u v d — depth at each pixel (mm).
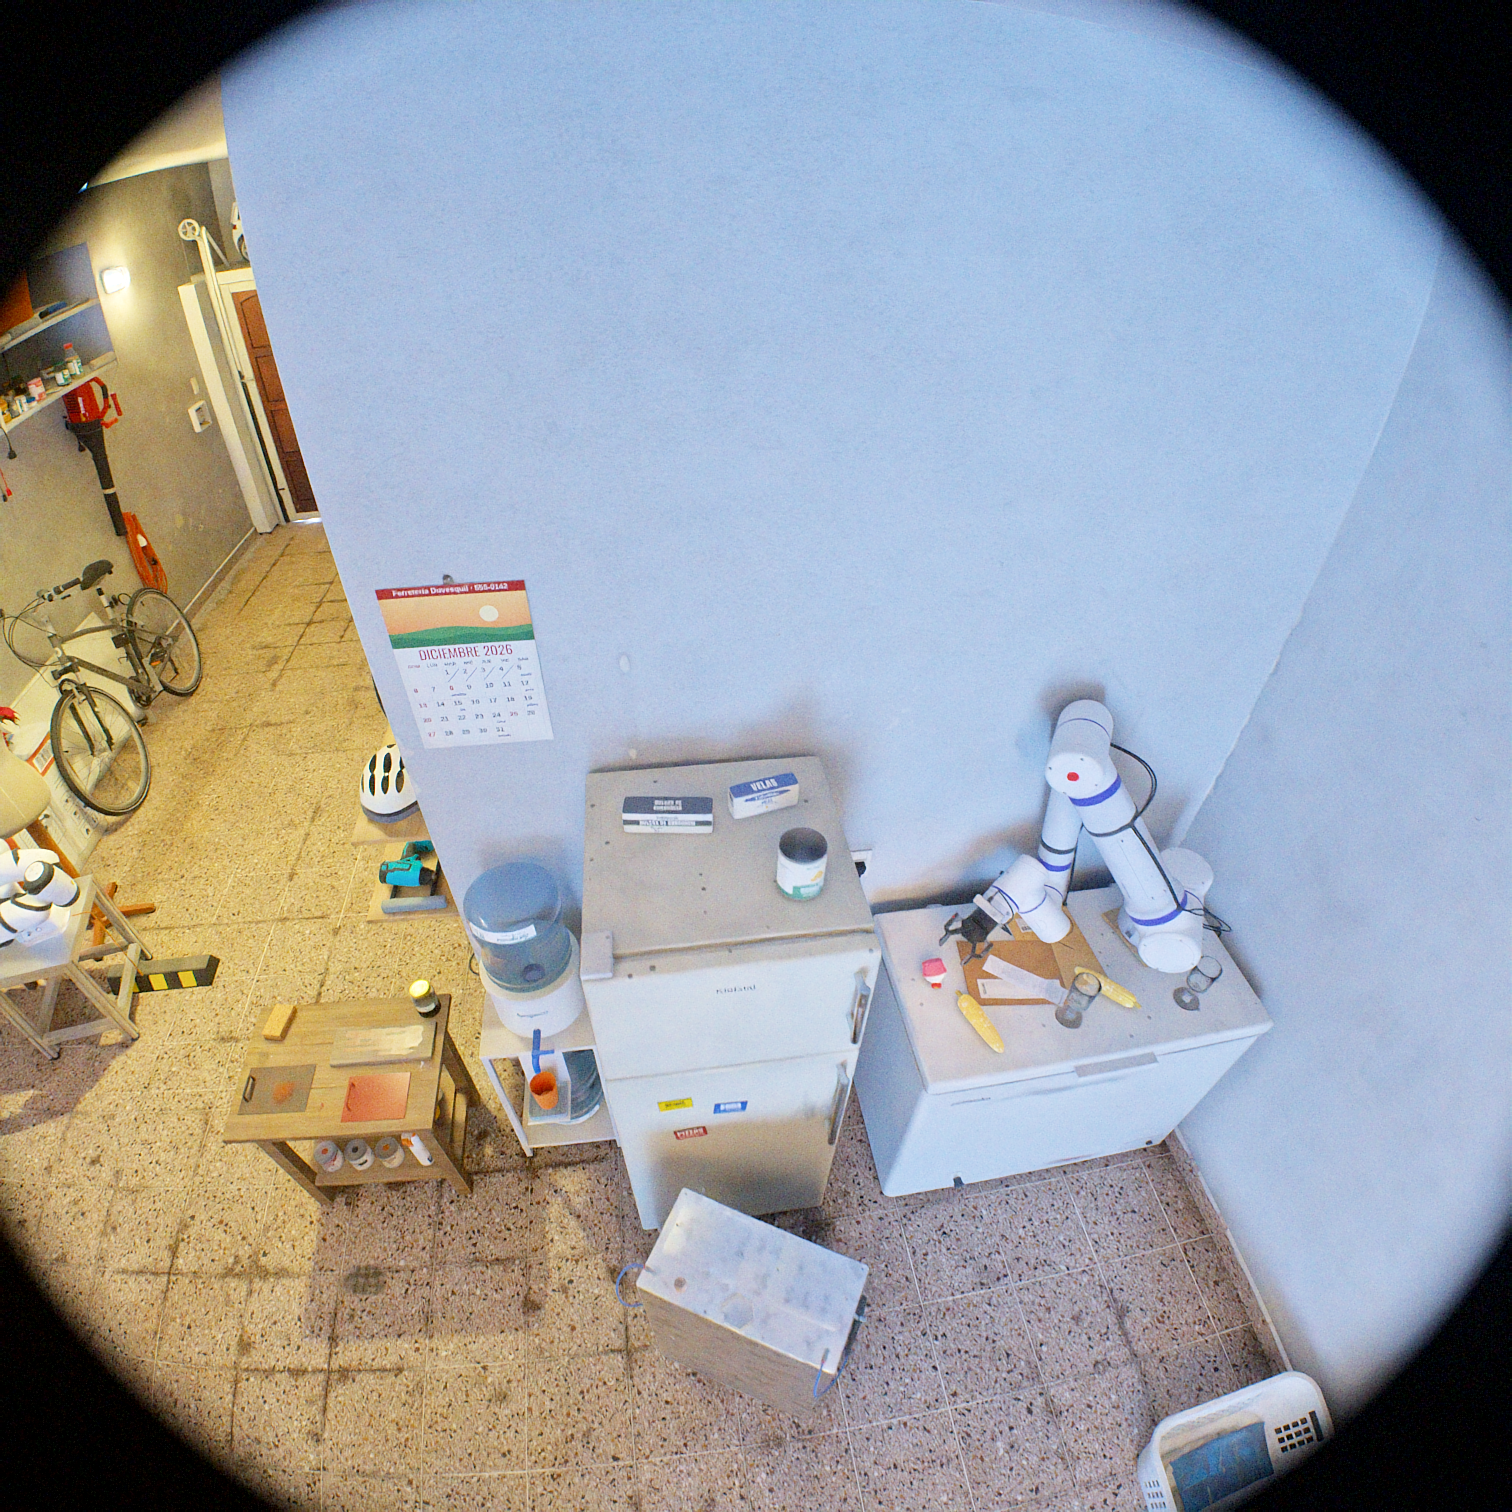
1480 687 1422
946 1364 2094
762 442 1444
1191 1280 2248
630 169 1118
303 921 3267
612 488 1459
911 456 1503
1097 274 1312
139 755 4084
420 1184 2455
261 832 3665
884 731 1973
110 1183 2341
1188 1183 2478
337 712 4416
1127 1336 2132
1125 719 2074
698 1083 1725
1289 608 1898
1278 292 1360
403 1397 1969
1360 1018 1784
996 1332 2158
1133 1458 1866
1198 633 1910
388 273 1157
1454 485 1421
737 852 1665
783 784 1733
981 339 1369
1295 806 1983
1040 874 2123
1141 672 1969
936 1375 2071
